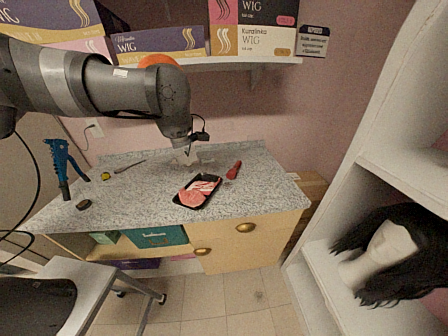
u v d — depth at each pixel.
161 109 0.279
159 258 0.985
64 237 0.598
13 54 0.167
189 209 0.514
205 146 0.929
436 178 0.252
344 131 0.819
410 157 0.339
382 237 0.377
